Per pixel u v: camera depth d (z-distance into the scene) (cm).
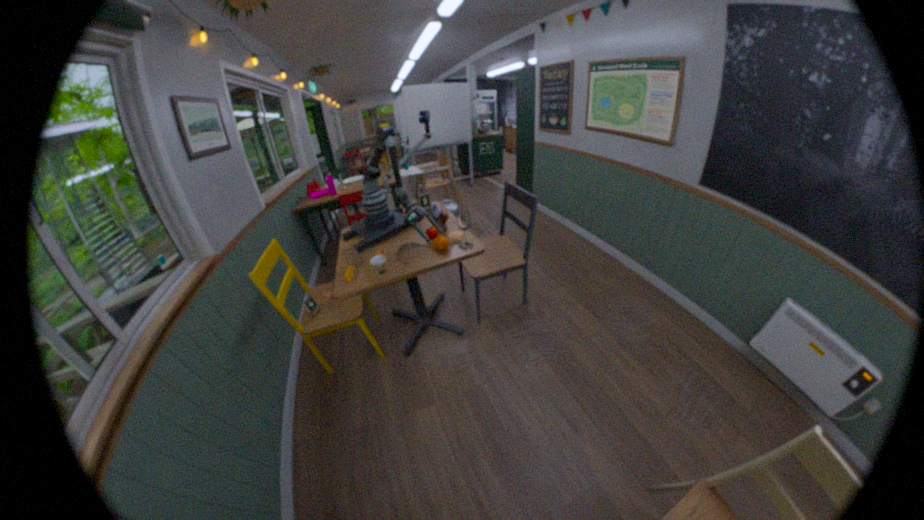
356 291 83.4
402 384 120.3
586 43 153.6
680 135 118.0
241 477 40.8
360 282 86.9
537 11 164.8
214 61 65.0
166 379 31.5
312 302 108.7
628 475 67.3
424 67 405.0
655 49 105.3
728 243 105.3
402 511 63.3
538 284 188.4
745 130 75.4
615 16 116.7
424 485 74.4
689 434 73.3
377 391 115.6
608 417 94.2
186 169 57.6
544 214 301.8
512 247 155.9
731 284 106.7
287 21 105.2
